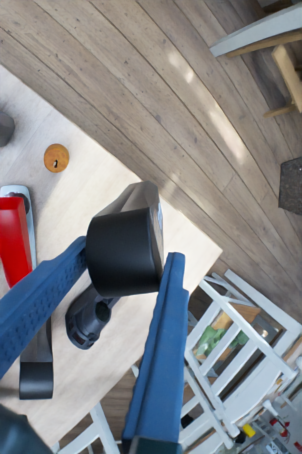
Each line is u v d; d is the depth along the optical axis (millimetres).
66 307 317
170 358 62
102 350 377
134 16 843
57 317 315
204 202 1343
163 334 71
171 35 941
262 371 699
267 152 1463
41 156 242
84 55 821
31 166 241
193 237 384
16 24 663
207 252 412
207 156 1248
